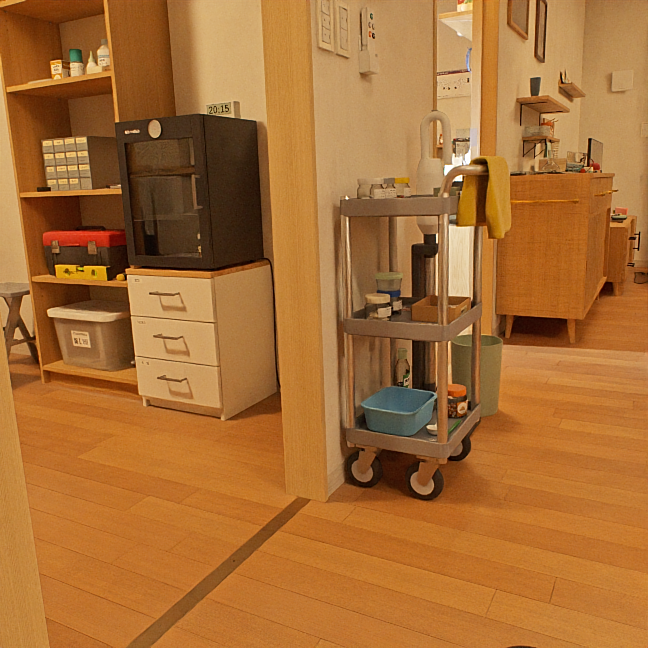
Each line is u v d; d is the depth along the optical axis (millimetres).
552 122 4017
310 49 1366
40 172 2575
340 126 1531
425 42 2003
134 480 1743
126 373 2494
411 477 1573
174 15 2333
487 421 2078
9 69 2424
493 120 2841
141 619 1175
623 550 1337
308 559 1345
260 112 2242
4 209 3021
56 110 2622
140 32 2231
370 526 1466
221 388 2145
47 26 2557
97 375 2497
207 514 1546
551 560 1311
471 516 1494
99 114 2598
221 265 2101
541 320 3523
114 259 2435
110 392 2520
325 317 1532
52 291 2667
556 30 4099
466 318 1558
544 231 2928
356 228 1651
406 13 1848
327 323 1544
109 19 2106
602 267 3956
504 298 3080
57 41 2603
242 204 2180
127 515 1555
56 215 2658
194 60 2331
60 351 2724
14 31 2432
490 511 1513
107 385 2522
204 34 2288
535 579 1251
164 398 2260
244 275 2210
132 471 1799
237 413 2232
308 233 1447
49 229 2632
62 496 1665
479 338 1709
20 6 2342
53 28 2582
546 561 1308
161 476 1761
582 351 2870
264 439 1995
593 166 3224
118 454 1920
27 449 1982
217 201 2058
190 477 1749
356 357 1708
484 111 2852
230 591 1247
